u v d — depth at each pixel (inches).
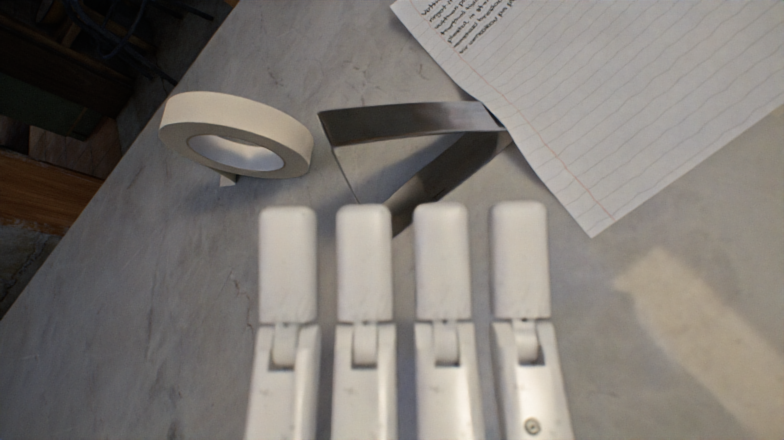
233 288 13.10
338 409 3.89
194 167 16.45
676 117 7.48
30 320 21.40
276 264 4.21
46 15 91.00
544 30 9.42
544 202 8.41
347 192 11.50
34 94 101.08
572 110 8.57
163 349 14.28
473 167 9.48
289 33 15.28
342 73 13.00
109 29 95.11
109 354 16.16
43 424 17.59
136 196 18.56
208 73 17.95
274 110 10.26
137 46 104.48
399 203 10.38
